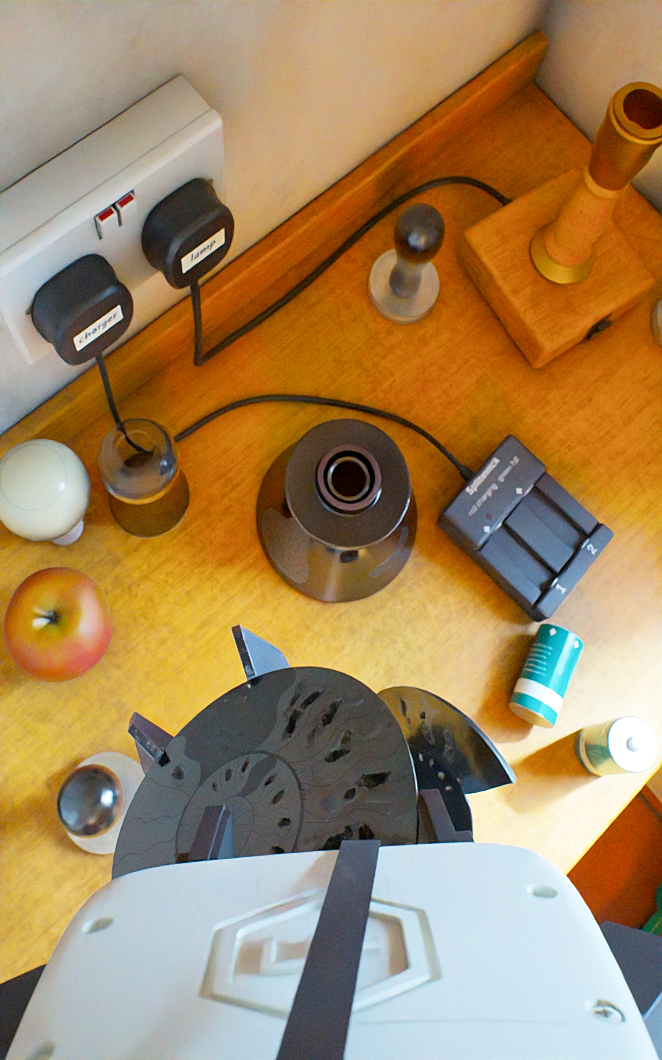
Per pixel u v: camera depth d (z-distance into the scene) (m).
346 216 0.717
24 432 0.609
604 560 0.670
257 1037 0.123
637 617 0.660
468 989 0.132
